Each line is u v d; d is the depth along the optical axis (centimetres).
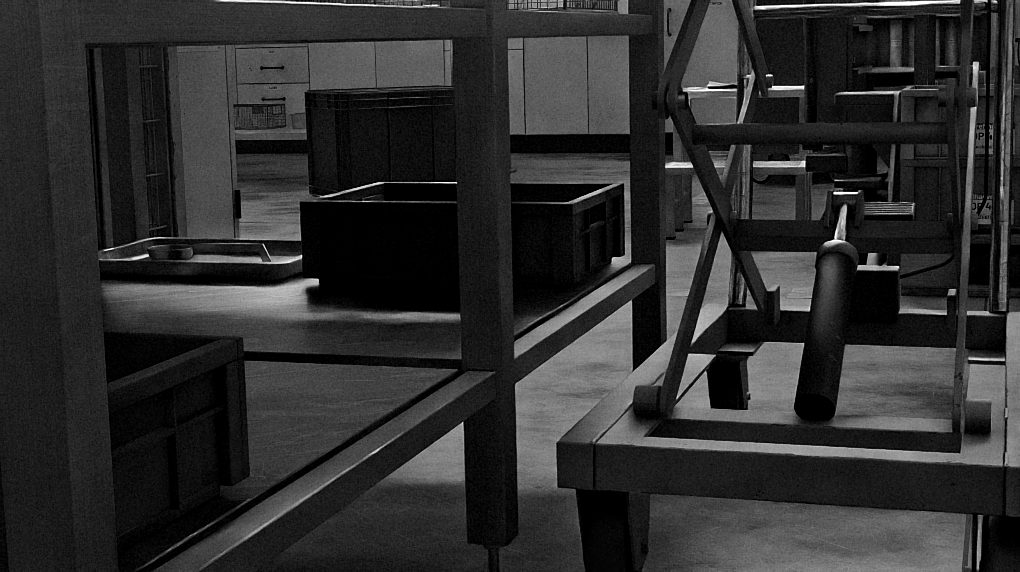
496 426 164.0
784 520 198.9
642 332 239.3
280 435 138.0
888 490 152.0
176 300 213.2
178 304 209.8
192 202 314.1
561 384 280.2
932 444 168.0
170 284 227.8
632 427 167.2
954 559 182.7
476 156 160.2
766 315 231.7
